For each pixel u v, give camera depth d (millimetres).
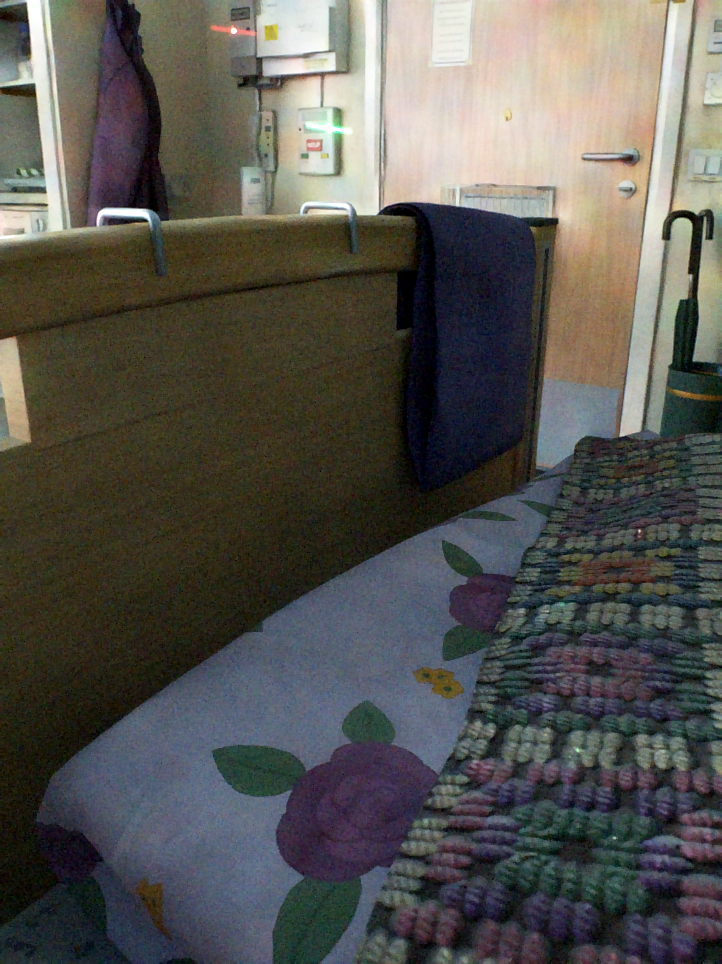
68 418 430
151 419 481
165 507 506
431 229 665
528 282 844
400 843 289
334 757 328
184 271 468
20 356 400
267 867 279
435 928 233
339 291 611
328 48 2692
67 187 2723
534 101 2474
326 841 288
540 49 2419
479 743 320
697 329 2252
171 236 456
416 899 244
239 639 428
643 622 392
